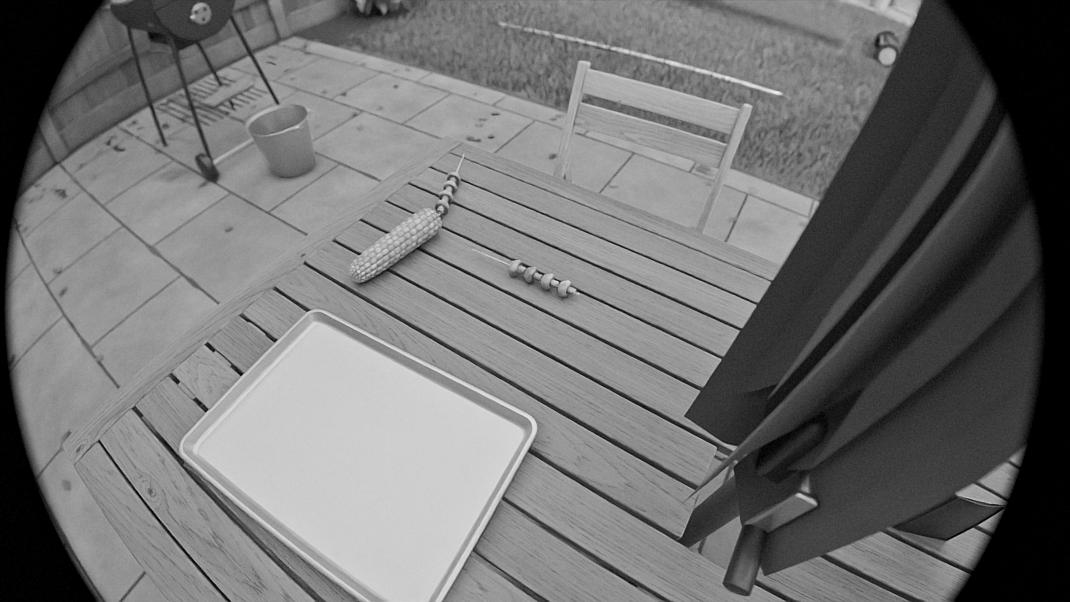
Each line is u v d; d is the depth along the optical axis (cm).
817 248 27.6
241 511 49.5
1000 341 17.3
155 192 207.7
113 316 158.0
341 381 60.7
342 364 62.4
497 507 51.0
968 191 13.5
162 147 234.7
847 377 26.3
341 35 335.2
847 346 23.4
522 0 384.3
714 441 56.6
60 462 119.9
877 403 23.6
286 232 188.4
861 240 25.5
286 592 44.3
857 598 44.0
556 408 59.6
